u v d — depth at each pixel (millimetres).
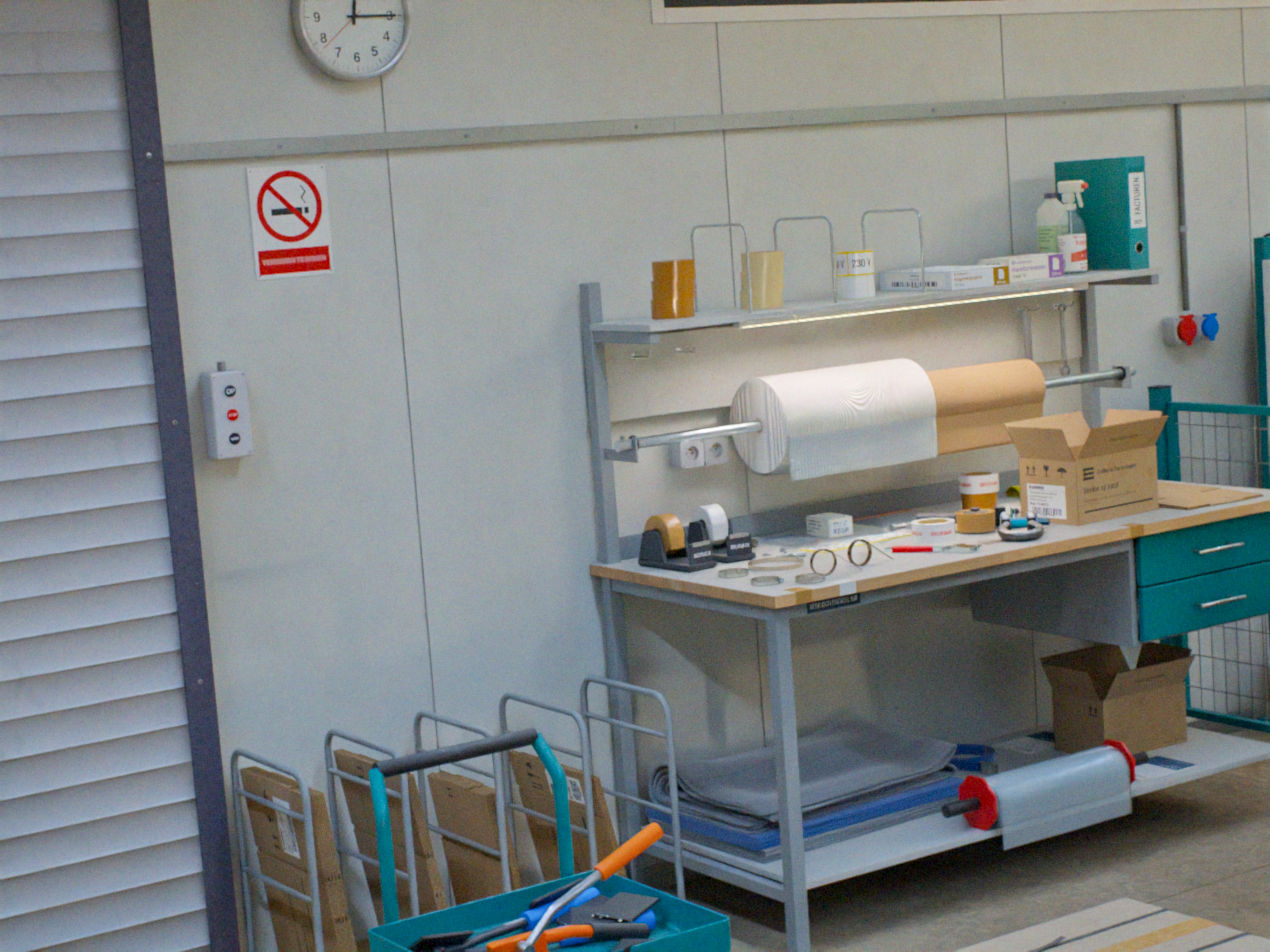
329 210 5537
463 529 5795
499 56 5766
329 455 5578
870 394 6113
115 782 5278
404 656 5725
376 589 5671
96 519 5213
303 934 5371
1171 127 7072
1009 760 6478
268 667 5524
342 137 5519
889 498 6500
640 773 6138
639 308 6043
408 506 5705
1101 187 6613
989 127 6668
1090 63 6870
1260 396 7226
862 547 5942
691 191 6110
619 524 6051
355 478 5620
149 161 5203
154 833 5338
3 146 5044
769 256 5973
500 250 5802
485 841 5506
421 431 5712
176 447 5281
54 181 5111
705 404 6132
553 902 3453
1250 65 7245
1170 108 7064
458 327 5750
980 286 6253
